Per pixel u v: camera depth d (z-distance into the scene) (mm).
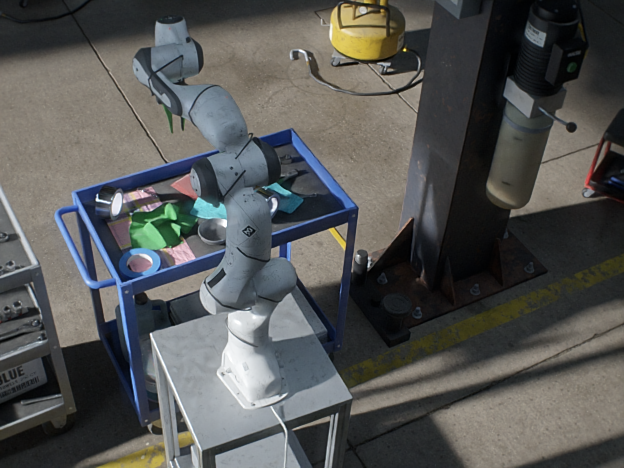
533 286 3874
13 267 2613
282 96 4793
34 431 3243
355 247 3999
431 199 3563
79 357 3496
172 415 2852
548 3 2786
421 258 3792
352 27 4801
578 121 4761
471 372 3526
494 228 3705
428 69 3283
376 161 4435
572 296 3841
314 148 4487
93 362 3482
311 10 5454
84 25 5234
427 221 3647
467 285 3834
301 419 2428
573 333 3691
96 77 4854
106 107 4662
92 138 4473
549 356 3599
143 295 3122
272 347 2462
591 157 4542
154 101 4715
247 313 2340
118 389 3396
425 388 3462
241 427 2377
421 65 4965
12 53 4998
